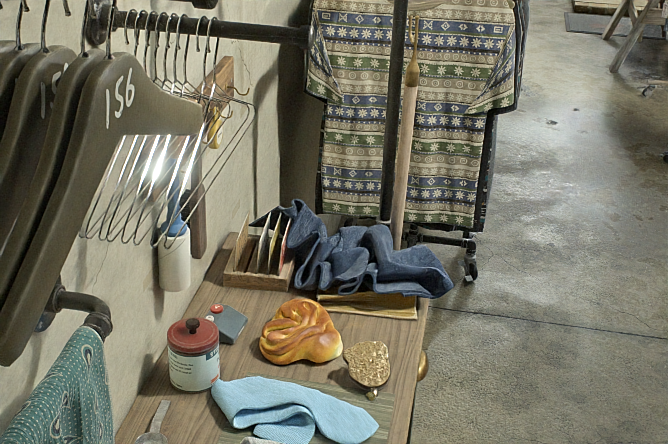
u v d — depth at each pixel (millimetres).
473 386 2797
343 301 1708
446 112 2141
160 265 1475
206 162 1696
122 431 1394
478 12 2014
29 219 663
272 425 1398
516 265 3413
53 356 1140
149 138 1382
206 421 1420
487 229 3639
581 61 5418
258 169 2123
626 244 3579
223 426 1412
